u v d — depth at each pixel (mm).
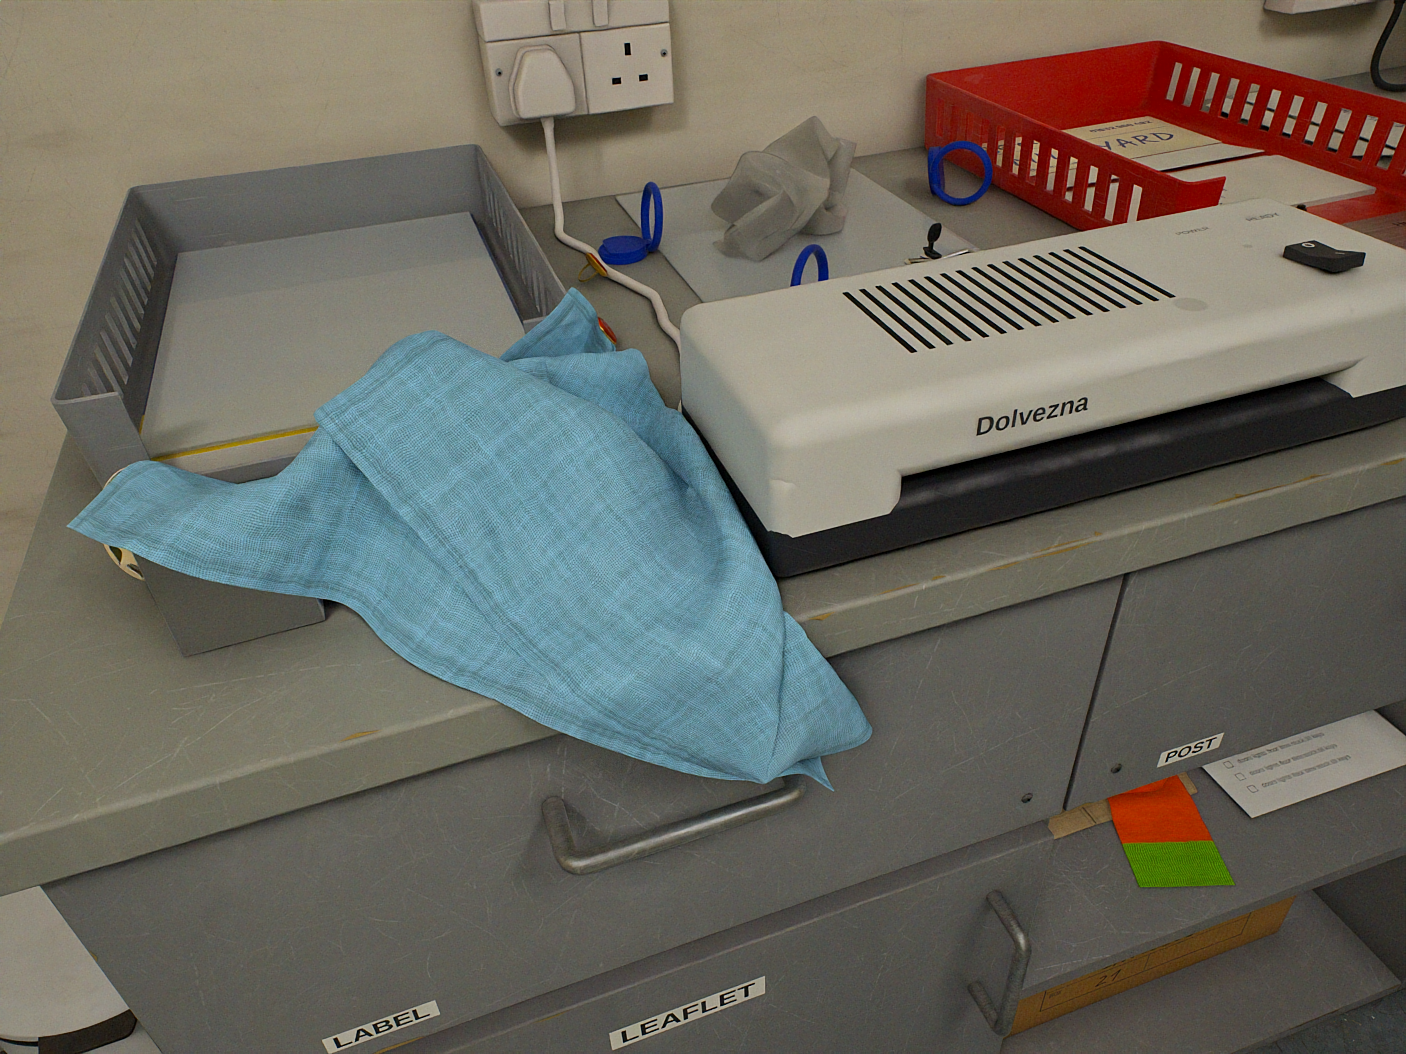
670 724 421
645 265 751
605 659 410
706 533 462
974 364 427
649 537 444
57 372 821
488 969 519
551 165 800
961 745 549
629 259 752
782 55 871
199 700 405
